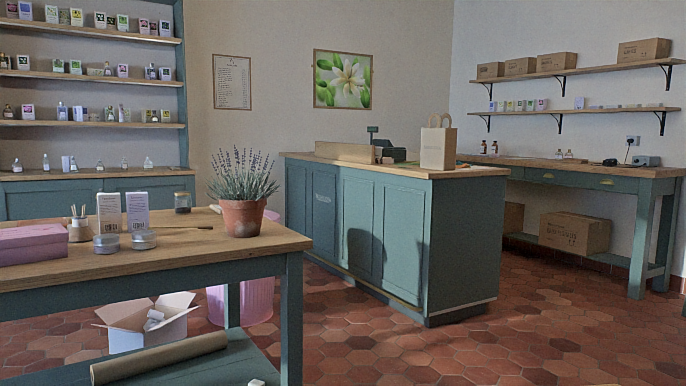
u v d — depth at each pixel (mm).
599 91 3743
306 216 3863
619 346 2508
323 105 4371
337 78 4410
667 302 3173
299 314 1573
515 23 4382
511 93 4466
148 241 1384
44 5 3166
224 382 1724
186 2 3635
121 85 3463
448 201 2571
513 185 4512
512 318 2839
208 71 3790
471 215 2681
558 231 3712
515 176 3977
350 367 2227
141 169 3389
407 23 4750
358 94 4555
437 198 2524
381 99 4713
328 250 3564
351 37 4435
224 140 3935
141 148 3591
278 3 4018
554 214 3828
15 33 3107
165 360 1813
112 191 3148
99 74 3308
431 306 2613
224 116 3907
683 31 3233
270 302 2764
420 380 2125
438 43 4997
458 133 5098
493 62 4387
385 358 2319
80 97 3340
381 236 2917
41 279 1148
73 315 2794
